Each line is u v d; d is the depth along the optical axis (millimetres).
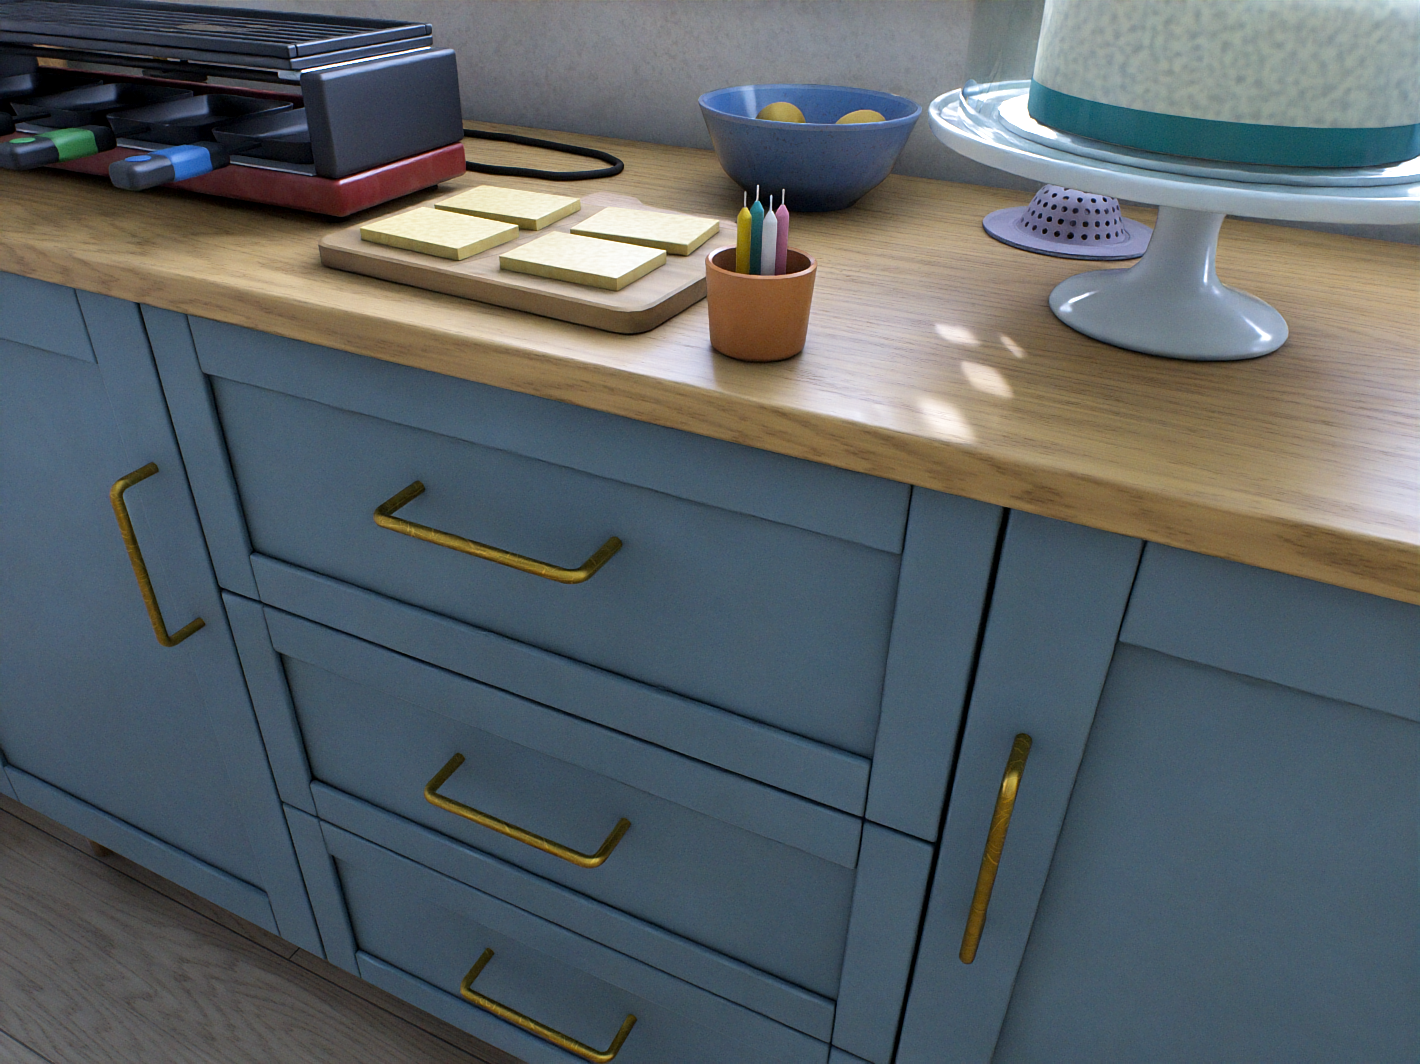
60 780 1047
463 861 763
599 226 591
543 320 523
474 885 773
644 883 689
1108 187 408
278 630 721
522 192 651
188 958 1104
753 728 564
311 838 851
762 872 630
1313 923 477
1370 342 525
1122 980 547
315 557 672
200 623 756
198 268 580
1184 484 394
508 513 575
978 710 492
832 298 560
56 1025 1035
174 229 642
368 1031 1040
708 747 587
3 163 614
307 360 576
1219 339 497
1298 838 459
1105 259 628
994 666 476
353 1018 1052
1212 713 448
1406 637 389
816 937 638
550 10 882
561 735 640
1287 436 431
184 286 572
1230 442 425
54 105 768
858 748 546
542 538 573
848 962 626
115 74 831
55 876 1189
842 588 500
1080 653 453
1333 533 371
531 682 627
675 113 879
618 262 537
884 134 657
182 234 634
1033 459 409
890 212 708
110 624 839
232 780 862
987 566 453
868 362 487
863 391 459
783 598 519
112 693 898
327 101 604
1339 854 454
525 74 921
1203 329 501
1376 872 450
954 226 683
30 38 677
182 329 609
